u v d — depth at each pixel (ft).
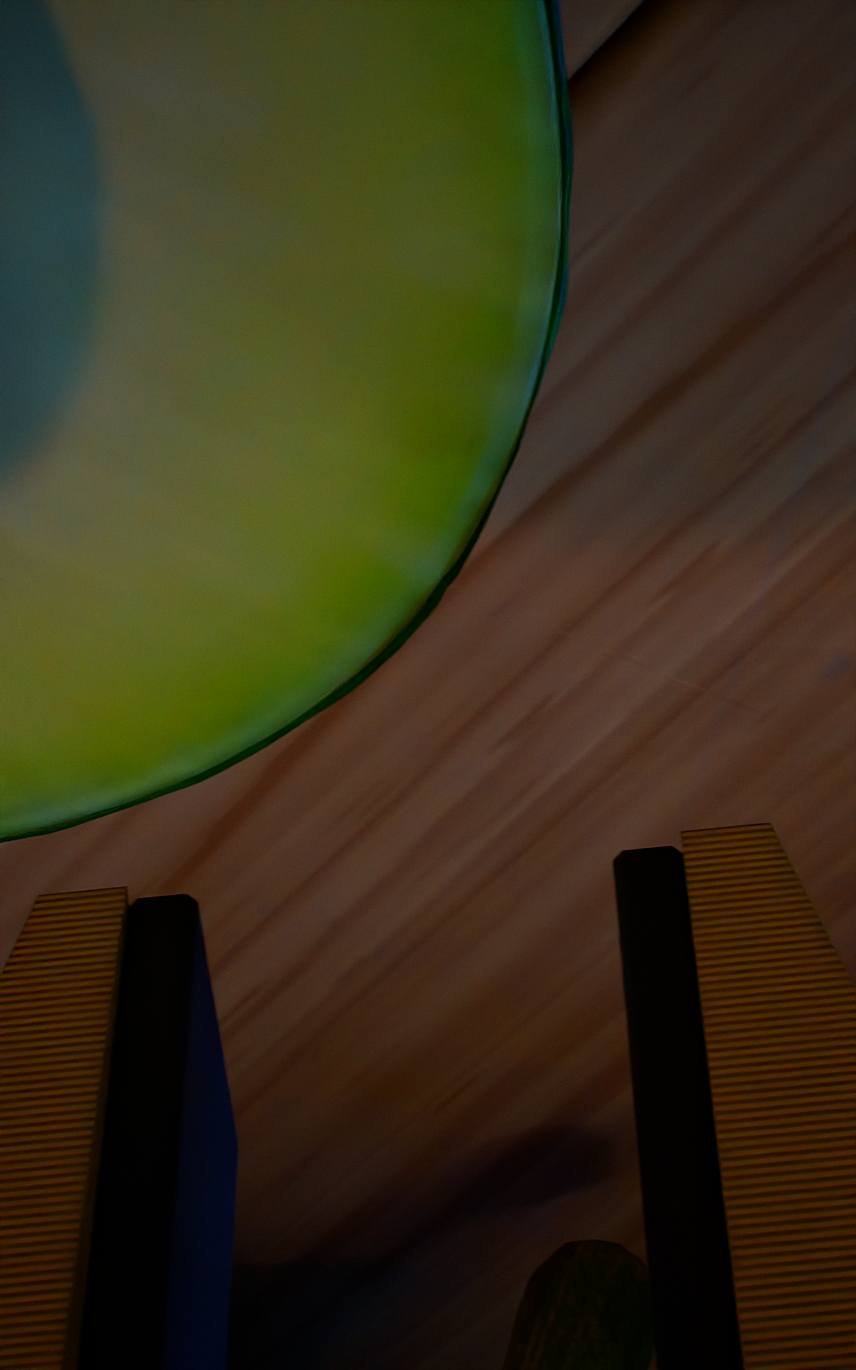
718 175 0.622
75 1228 0.300
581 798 0.746
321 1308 0.875
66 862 0.724
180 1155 0.316
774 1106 0.304
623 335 0.646
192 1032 0.333
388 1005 0.786
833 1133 0.300
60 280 0.406
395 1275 0.871
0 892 0.726
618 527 0.685
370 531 0.428
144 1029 0.329
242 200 0.398
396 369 0.412
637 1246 0.887
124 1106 0.319
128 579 0.434
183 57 0.387
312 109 0.390
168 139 0.393
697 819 0.760
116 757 0.453
